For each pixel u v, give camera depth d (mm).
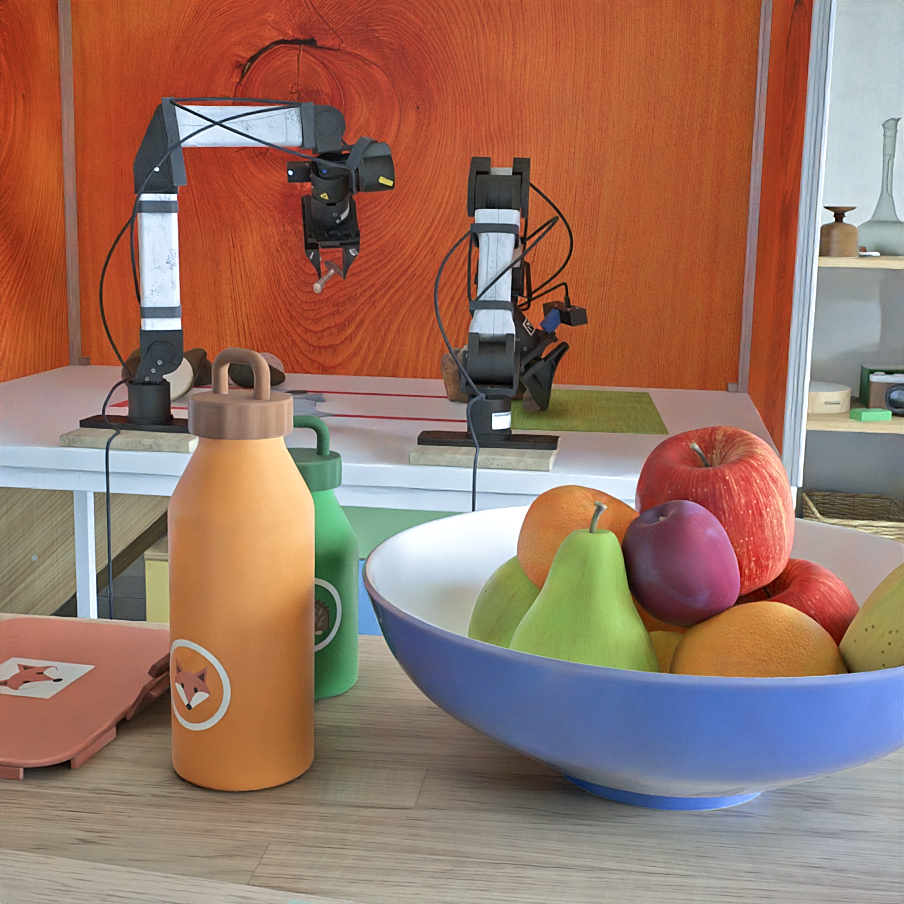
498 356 1834
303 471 675
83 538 2847
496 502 1777
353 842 539
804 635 535
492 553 714
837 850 541
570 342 2649
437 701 546
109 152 2727
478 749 635
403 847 536
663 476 598
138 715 668
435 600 671
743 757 484
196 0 2643
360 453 1865
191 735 581
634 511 601
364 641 790
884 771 620
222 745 576
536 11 2544
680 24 2508
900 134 3448
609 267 2610
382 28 2595
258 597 565
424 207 2646
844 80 3440
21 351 2586
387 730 656
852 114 3453
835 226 2722
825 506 3086
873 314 3088
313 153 1941
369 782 596
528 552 591
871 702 480
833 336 3108
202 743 579
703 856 534
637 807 576
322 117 1873
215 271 2737
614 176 2577
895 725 495
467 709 524
